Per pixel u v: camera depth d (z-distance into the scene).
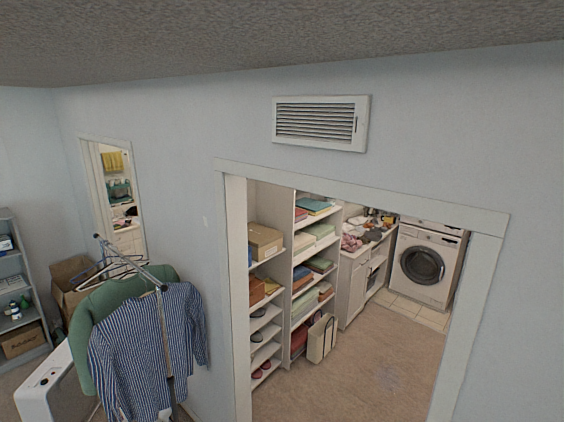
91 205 2.661
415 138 0.746
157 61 0.911
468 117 0.663
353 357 2.860
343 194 0.908
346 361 2.813
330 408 2.368
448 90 0.675
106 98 1.924
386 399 2.451
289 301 2.459
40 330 2.788
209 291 1.635
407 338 3.113
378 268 3.838
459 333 0.777
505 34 0.513
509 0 0.357
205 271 1.611
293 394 2.477
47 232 2.909
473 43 0.585
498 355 0.739
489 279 0.701
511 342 0.713
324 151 0.931
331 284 3.131
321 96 0.871
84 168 2.547
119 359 1.376
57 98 2.610
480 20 0.438
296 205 2.644
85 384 1.503
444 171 0.721
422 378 2.650
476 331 0.749
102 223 2.746
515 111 0.607
